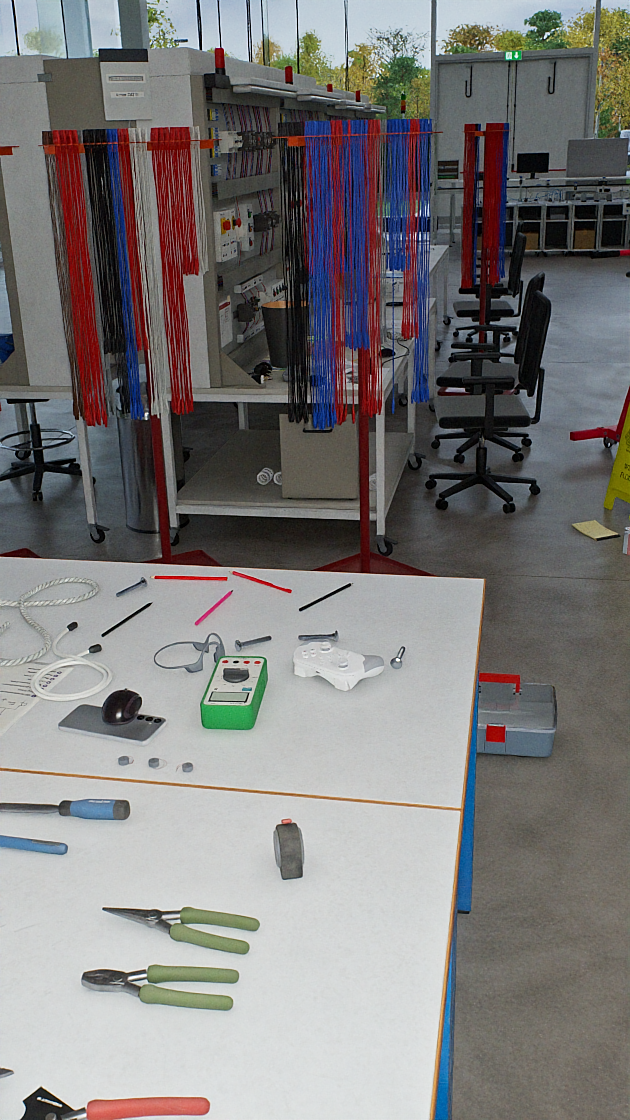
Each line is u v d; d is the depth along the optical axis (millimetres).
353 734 1697
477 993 2298
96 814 1492
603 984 2310
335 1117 1035
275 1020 1151
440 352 9027
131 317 3878
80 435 4769
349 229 3541
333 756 1638
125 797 1553
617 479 5111
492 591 4303
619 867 2674
